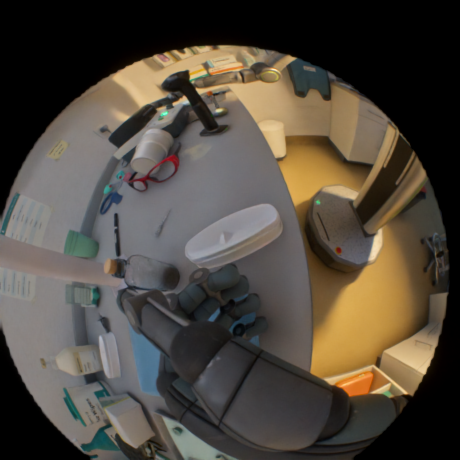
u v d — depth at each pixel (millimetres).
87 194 345
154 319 59
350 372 642
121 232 283
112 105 244
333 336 784
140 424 159
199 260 166
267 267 162
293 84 317
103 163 378
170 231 222
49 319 200
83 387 181
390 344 526
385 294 641
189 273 197
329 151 916
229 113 241
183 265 202
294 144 1070
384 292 648
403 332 469
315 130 814
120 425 119
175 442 157
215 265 181
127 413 152
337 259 649
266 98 581
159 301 71
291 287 150
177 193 232
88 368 211
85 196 338
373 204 412
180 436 157
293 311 145
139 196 282
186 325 53
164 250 220
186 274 198
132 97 331
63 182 225
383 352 501
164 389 52
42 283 195
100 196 391
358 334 701
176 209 225
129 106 360
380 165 230
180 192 230
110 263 112
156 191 258
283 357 140
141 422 165
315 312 867
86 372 202
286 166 1078
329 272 867
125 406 168
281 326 147
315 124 736
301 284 146
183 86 101
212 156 221
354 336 713
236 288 117
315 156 976
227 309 130
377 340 607
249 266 170
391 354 402
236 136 212
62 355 163
